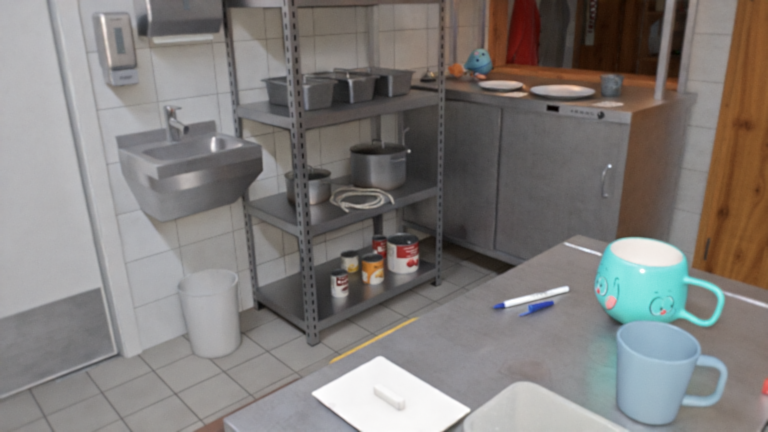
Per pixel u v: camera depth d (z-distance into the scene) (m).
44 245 2.069
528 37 3.486
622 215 2.293
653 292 0.763
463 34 3.280
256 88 2.464
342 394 0.681
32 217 2.019
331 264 2.925
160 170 1.891
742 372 0.717
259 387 2.157
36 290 2.086
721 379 0.607
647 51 4.794
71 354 2.231
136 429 1.945
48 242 2.076
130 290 2.296
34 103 1.937
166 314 2.432
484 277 2.983
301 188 2.167
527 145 2.529
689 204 2.682
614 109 2.157
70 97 1.991
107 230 2.161
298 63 2.023
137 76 2.015
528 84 2.810
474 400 0.680
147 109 2.168
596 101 2.328
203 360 2.325
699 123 2.560
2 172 1.920
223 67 2.338
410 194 2.603
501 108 2.580
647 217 2.489
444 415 0.643
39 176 2.003
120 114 2.105
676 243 2.774
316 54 2.632
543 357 0.759
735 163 2.463
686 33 2.431
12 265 2.011
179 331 2.494
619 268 0.784
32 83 1.918
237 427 0.642
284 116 2.133
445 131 2.828
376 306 2.720
